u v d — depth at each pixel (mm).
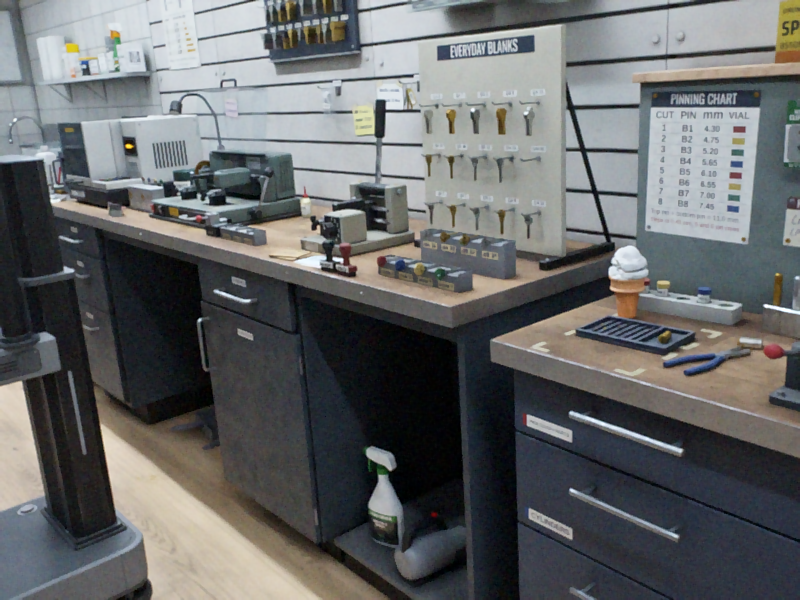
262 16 2803
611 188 1831
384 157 2450
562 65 1583
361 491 2197
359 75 2456
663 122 1482
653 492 1222
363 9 2378
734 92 1367
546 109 1634
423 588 1918
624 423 1235
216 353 2352
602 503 1254
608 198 1844
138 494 2668
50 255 1774
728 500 1123
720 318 1381
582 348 1304
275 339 2045
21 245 1741
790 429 994
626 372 1187
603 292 1783
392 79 2340
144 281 3090
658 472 1206
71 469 1878
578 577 1391
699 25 1587
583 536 1359
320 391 2041
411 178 2389
